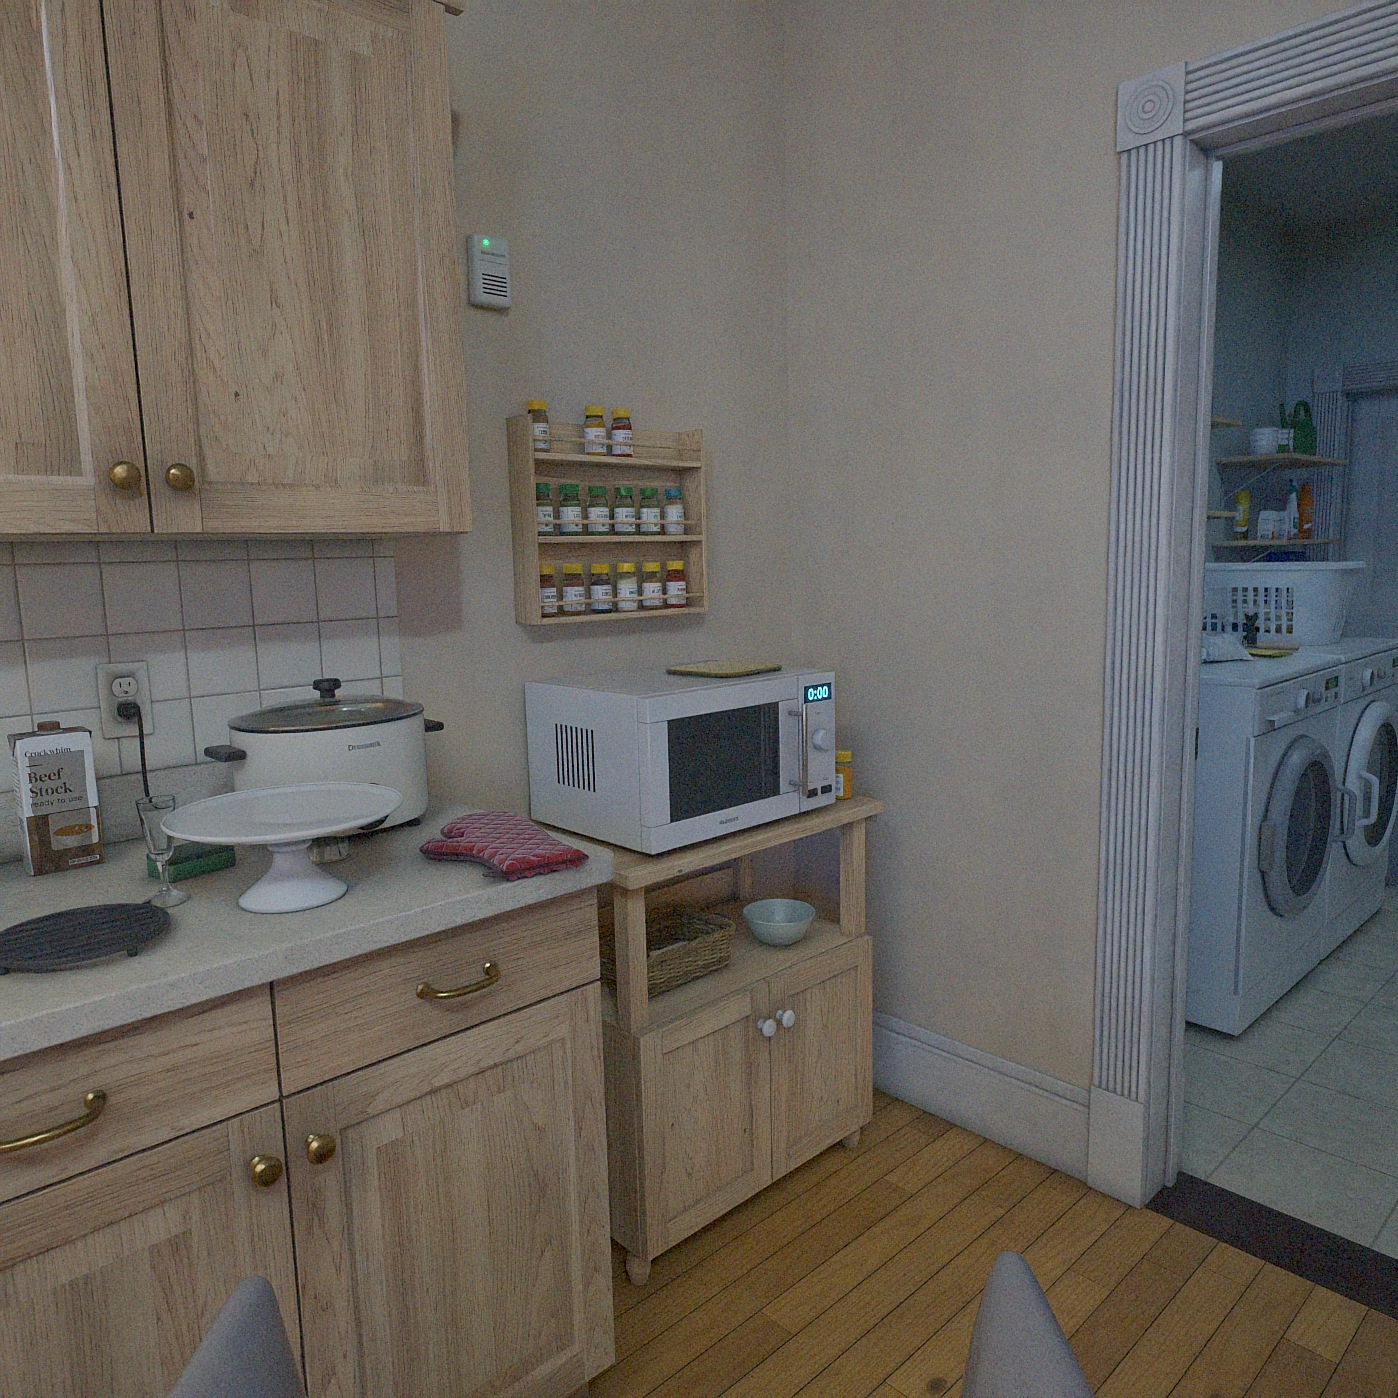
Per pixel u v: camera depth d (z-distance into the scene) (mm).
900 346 2277
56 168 1184
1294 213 4503
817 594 2531
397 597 1867
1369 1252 1916
